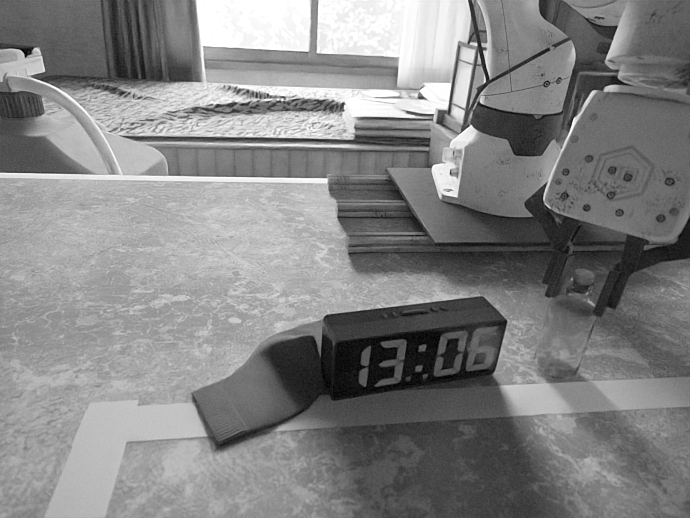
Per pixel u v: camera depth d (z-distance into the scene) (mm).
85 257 605
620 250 719
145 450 369
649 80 414
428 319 428
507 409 428
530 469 376
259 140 1803
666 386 469
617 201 397
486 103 710
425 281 607
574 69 2930
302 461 369
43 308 512
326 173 1854
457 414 419
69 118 1342
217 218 726
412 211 739
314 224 730
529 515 344
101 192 781
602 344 519
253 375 441
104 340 474
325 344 422
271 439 384
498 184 722
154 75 2718
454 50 2924
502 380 460
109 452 365
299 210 771
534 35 644
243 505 336
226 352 469
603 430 416
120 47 2643
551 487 364
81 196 763
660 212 384
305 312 534
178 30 2688
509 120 685
